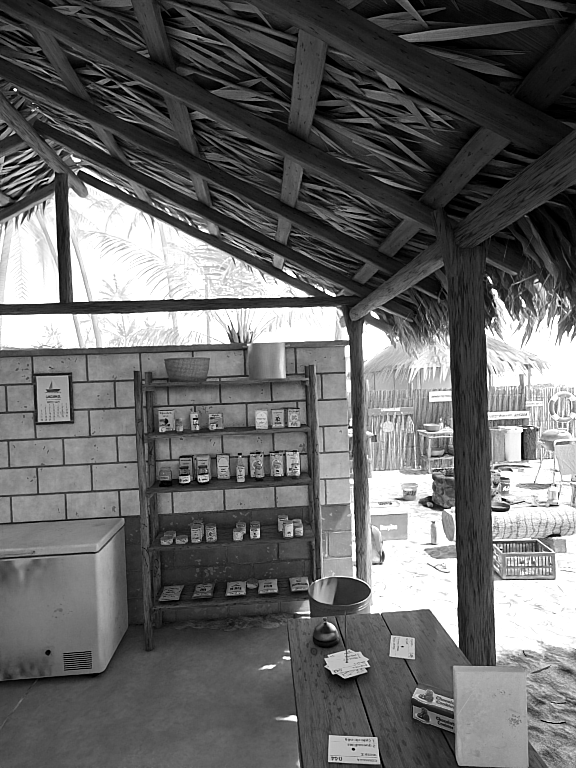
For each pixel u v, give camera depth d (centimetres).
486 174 156.5
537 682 264.7
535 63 115.2
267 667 287.4
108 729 240.2
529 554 395.1
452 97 114.8
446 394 890.5
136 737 234.0
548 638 308.0
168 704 257.3
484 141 136.0
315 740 106.2
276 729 235.8
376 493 714.1
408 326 329.2
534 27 106.8
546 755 213.8
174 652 307.3
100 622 282.3
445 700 111.0
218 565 349.7
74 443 340.4
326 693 122.0
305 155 179.6
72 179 356.5
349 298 358.2
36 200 375.0
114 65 175.3
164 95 196.7
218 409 348.0
